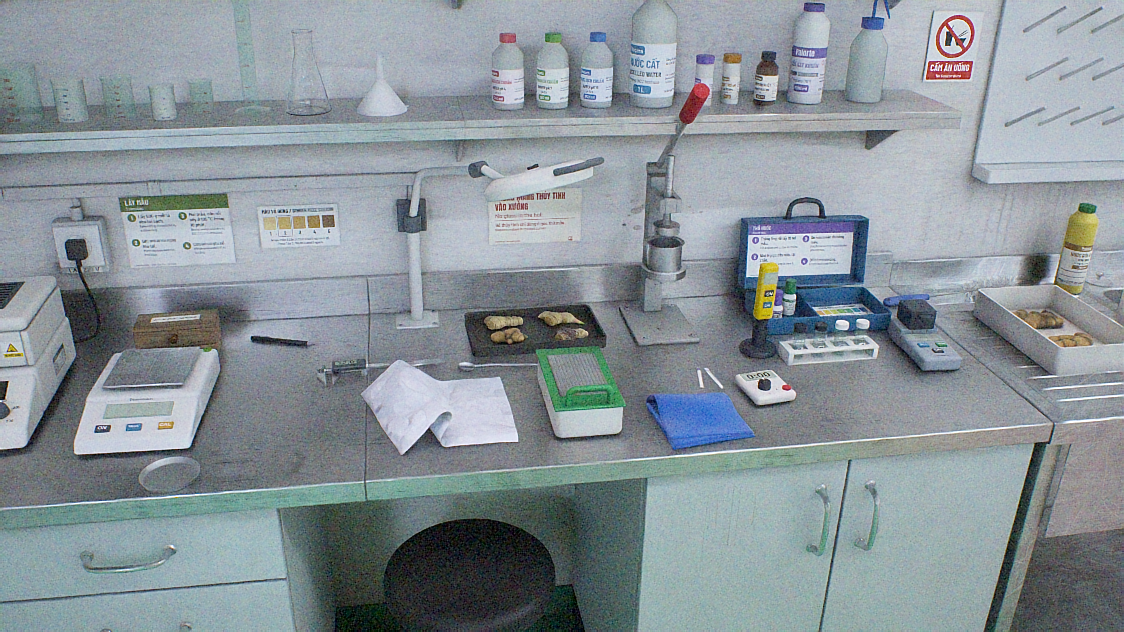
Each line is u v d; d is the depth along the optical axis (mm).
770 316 1864
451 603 1715
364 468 1505
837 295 2119
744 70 1975
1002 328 1996
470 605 1711
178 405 1579
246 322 1988
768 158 2066
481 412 1656
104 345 1878
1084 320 2021
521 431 1613
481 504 2314
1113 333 1937
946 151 2132
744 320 2040
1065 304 2079
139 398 1583
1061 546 2457
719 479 1625
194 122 1657
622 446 1576
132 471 1481
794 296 2041
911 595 1824
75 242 1817
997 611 1885
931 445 1637
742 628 1782
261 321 1994
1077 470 1730
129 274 1931
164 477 1466
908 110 1849
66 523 1414
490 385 1750
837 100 1920
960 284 2251
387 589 1759
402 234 1996
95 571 1443
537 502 2340
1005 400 1737
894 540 1756
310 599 1844
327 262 1994
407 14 1815
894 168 2128
